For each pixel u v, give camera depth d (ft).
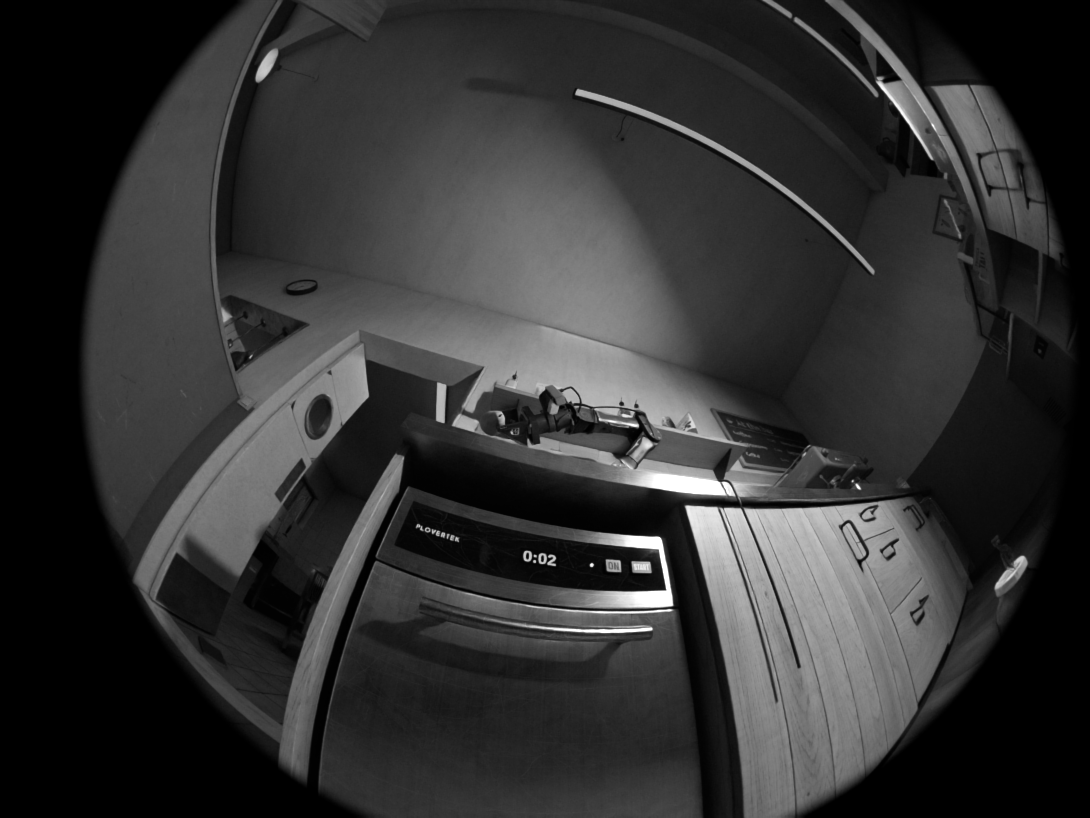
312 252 7.042
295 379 3.379
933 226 3.246
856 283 6.903
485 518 1.305
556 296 8.284
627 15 3.489
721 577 1.148
